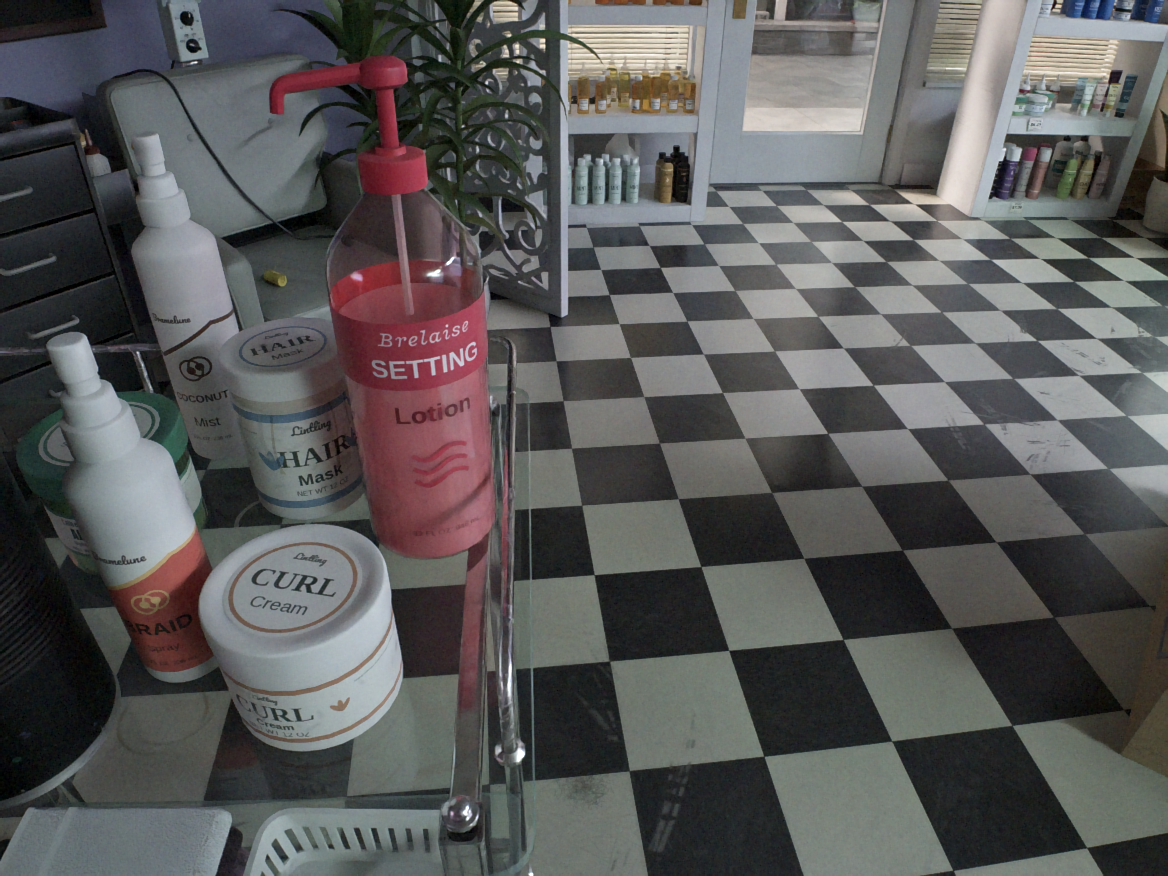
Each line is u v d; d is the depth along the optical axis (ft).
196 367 1.777
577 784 4.255
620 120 10.643
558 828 4.049
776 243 10.925
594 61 11.862
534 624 5.202
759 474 6.569
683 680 4.841
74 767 1.226
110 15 6.614
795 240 11.035
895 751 4.429
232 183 6.392
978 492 6.397
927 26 11.888
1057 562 5.715
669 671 4.897
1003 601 5.393
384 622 1.260
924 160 13.193
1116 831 4.002
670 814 4.119
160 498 1.196
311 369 1.563
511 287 9.229
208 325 1.742
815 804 4.165
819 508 6.213
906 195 12.869
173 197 1.613
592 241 10.879
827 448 6.888
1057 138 13.207
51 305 5.385
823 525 6.046
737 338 8.564
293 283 6.068
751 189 12.934
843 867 3.879
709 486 6.430
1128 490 6.432
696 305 9.232
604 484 6.437
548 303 8.945
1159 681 4.253
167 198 1.606
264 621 1.188
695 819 4.096
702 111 10.692
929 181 13.368
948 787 4.239
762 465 6.673
